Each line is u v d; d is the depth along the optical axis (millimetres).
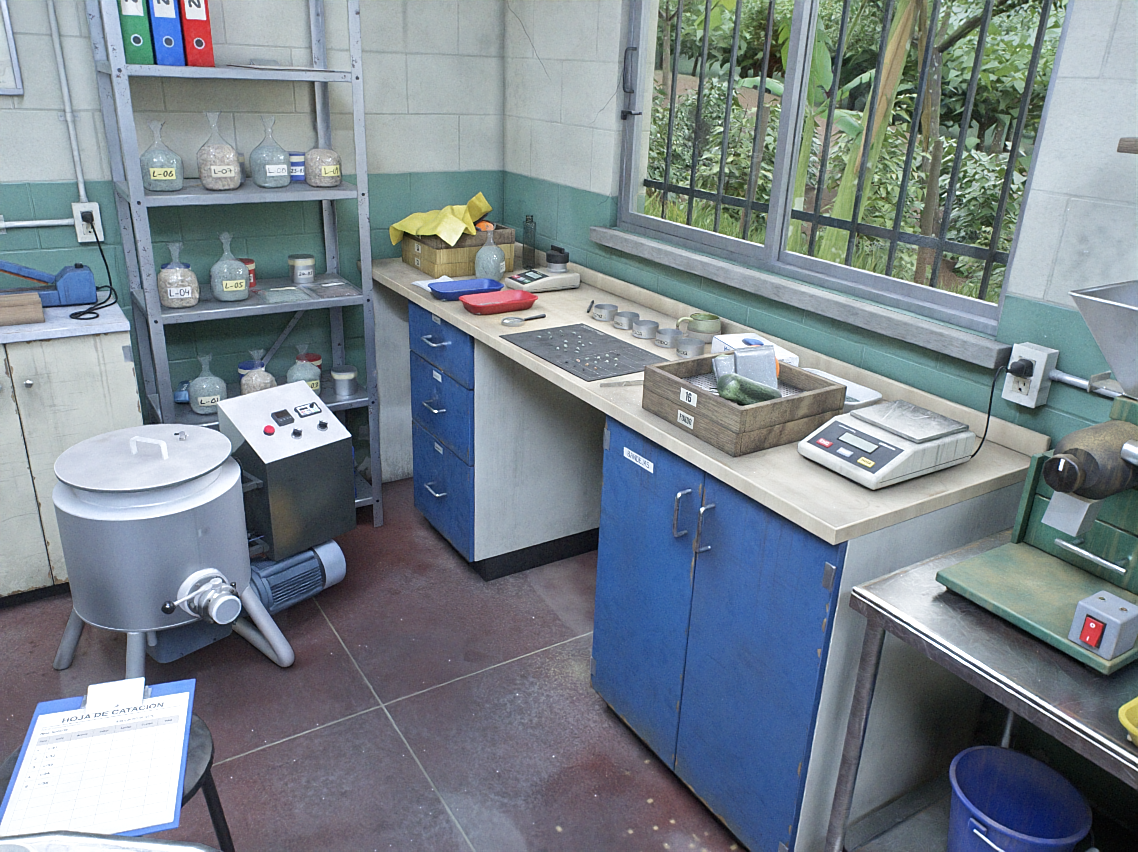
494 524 2882
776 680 1703
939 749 1971
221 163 2618
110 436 2349
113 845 845
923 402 1985
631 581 2077
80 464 2188
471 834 1992
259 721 2299
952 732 1977
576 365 2209
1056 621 1337
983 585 1423
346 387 3076
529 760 2207
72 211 2746
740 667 1789
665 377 1873
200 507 2173
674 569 1923
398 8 3056
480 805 2069
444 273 3039
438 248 2986
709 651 1867
